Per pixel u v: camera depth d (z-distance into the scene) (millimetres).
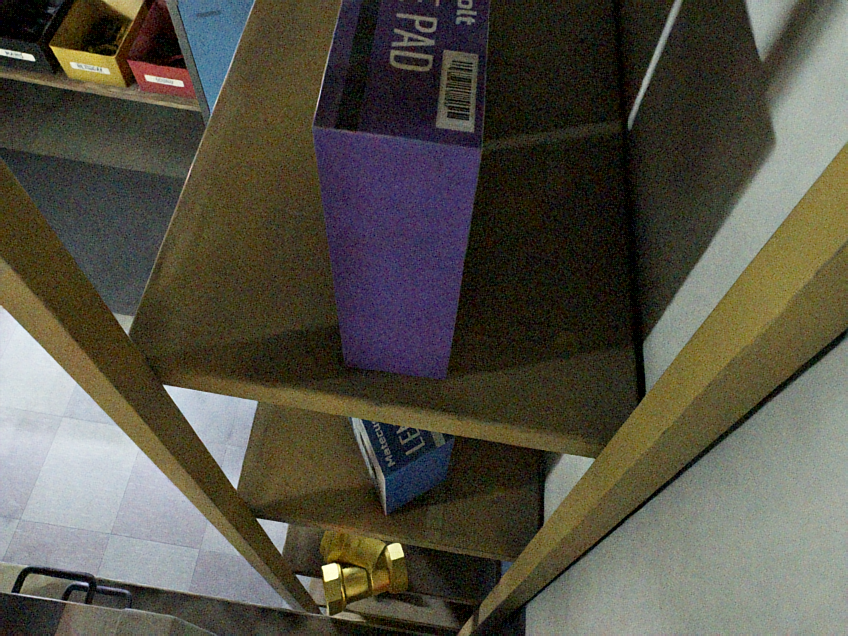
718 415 287
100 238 2294
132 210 2363
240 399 2050
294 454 744
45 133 2511
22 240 272
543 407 422
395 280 334
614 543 466
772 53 308
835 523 224
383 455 616
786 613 247
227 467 1944
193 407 2025
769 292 225
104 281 2213
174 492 1896
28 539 1805
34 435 1945
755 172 312
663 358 409
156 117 2596
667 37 474
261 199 485
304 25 584
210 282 447
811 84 271
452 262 315
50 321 306
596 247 488
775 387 260
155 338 424
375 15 286
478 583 1018
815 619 230
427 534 713
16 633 700
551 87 569
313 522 711
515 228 491
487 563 1033
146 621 681
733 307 252
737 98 341
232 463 1951
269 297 445
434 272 324
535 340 445
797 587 242
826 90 260
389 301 351
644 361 445
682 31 442
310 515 713
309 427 761
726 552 298
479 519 725
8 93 2594
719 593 301
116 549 1809
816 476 237
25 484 1875
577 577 558
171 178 2450
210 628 904
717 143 361
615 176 525
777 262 222
